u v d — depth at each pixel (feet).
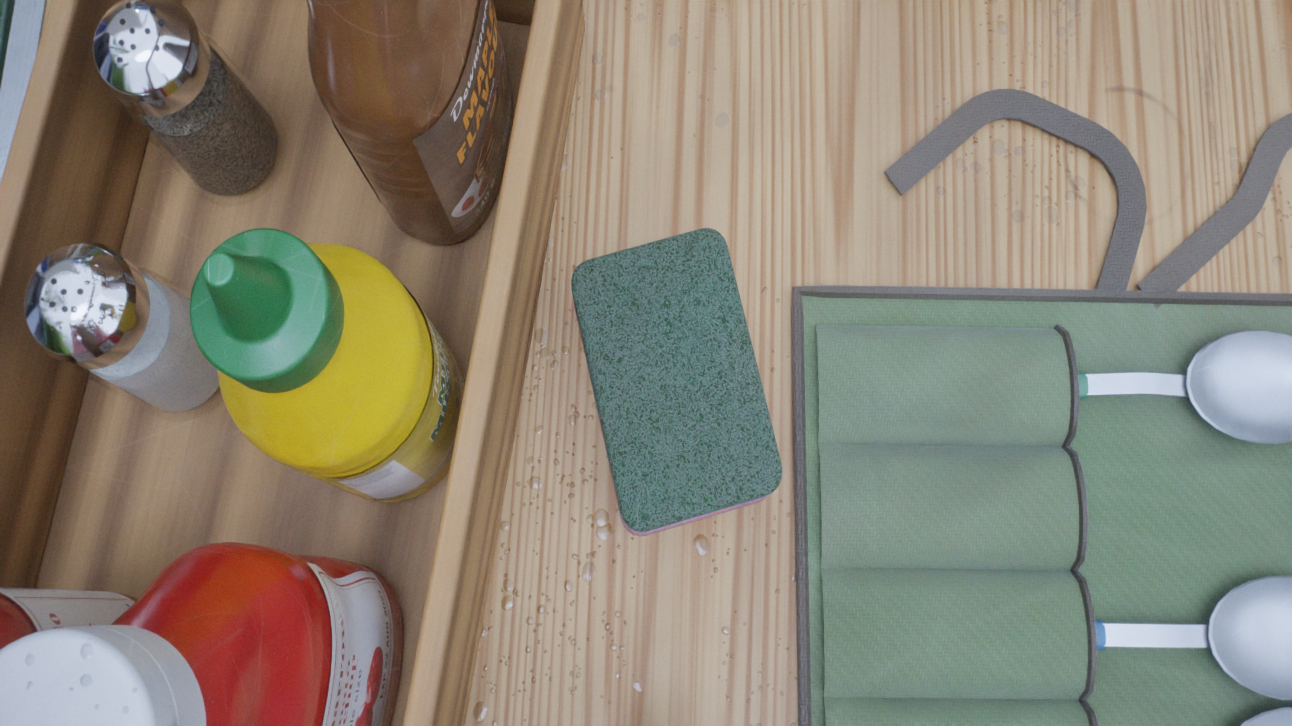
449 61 1.007
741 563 1.306
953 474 1.285
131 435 1.288
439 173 1.127
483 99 1.151
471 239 1.344
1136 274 1.387
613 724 1.267
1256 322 1.367
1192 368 1.323
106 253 1.054
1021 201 1.402
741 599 1.298
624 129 1.408
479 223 1.324
